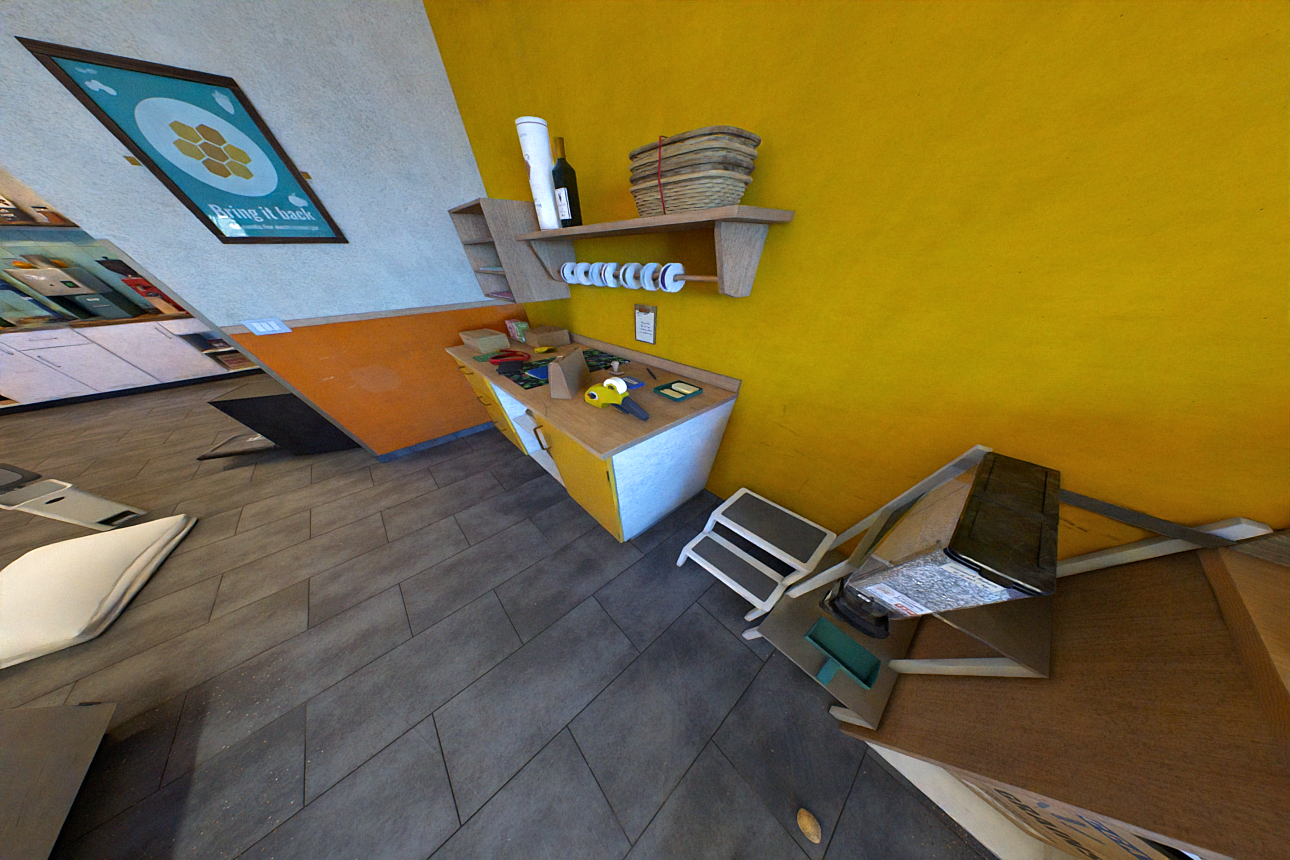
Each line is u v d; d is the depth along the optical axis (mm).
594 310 1326
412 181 1236
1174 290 378
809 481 1003
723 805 698
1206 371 394
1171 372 413
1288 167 301
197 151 917
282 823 689
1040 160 392
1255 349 364
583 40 708
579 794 717
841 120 494
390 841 665
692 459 1133
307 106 988
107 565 1188
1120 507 493
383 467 1861
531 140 854
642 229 724
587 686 896
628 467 836
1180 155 332
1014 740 467
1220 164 321
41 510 1299
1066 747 412
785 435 963
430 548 1334
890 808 690
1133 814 326
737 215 514
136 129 844
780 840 655
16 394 2572
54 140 794
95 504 1417
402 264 1378
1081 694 446
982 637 538
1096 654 472
